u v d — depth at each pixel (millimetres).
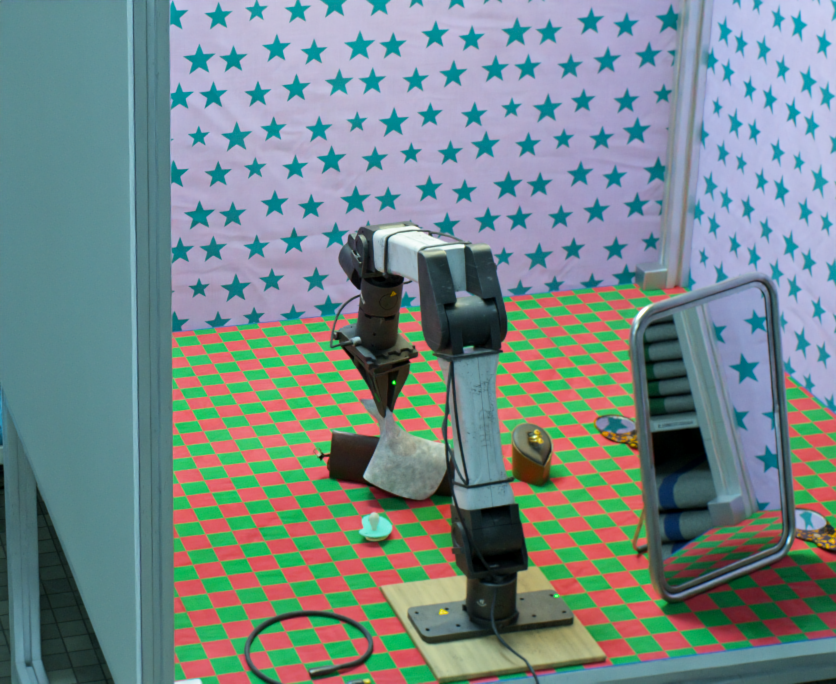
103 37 2432
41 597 4362
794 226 3419
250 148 3566
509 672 2723
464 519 2777
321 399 3417
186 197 3573
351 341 3073
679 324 2824
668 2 3634
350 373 3500
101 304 2592
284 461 3234
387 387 3078
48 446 3079
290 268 3660
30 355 3162
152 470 2512
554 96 3651
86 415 2760
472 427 2764
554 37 3612
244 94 3530
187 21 3465
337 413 3373
